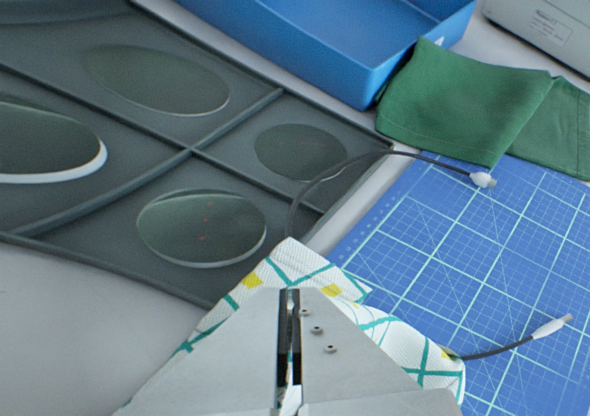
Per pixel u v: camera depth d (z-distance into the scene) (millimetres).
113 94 337
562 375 359
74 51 344
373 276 340
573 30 559
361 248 348
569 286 410
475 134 446
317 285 307
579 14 542
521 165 470
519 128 471
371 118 426
